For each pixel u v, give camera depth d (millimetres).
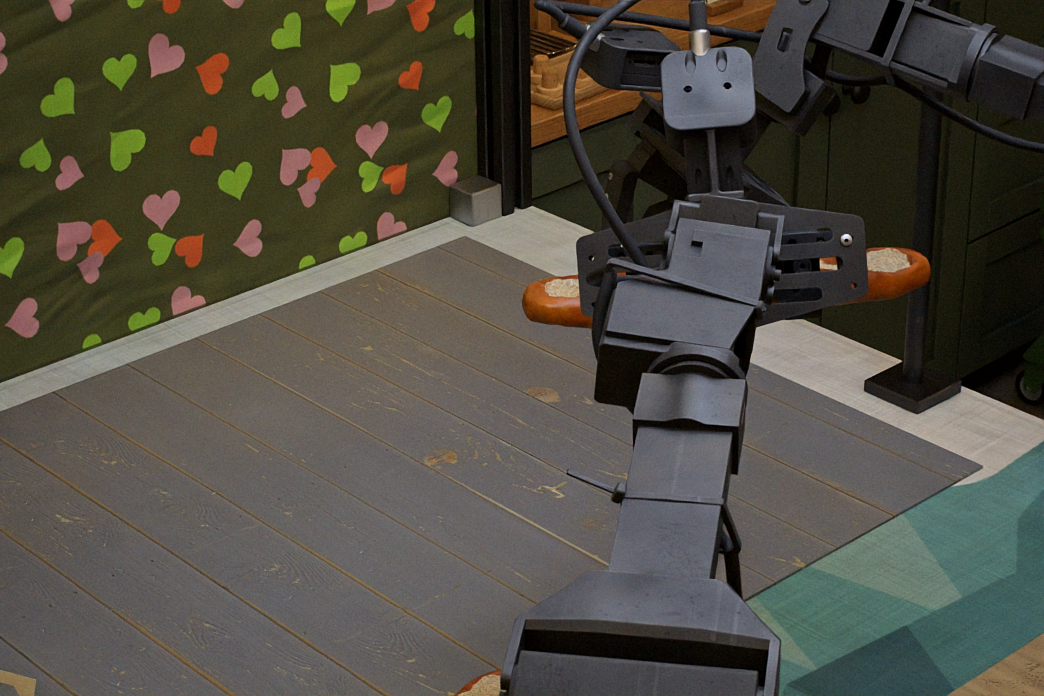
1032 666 1587
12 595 1697
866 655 1618
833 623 1654
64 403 1966
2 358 2000
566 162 2641
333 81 2155
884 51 1334
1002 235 3515
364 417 1936
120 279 2060
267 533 1771
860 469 1847
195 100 2052
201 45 2036
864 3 1306
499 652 1623
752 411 1937
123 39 1977
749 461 1861
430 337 2070
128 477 1851
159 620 1664
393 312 2117
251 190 2130
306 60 2124
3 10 1886
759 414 1932
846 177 3180
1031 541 1750
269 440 1903
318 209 2195
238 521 1787
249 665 1612
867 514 1784
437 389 1980
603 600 878
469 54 2263
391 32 2184
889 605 1674
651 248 1210
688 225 1087
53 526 1784
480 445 1890
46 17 1916
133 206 2043
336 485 1835
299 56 2117
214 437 1909
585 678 842
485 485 1832
